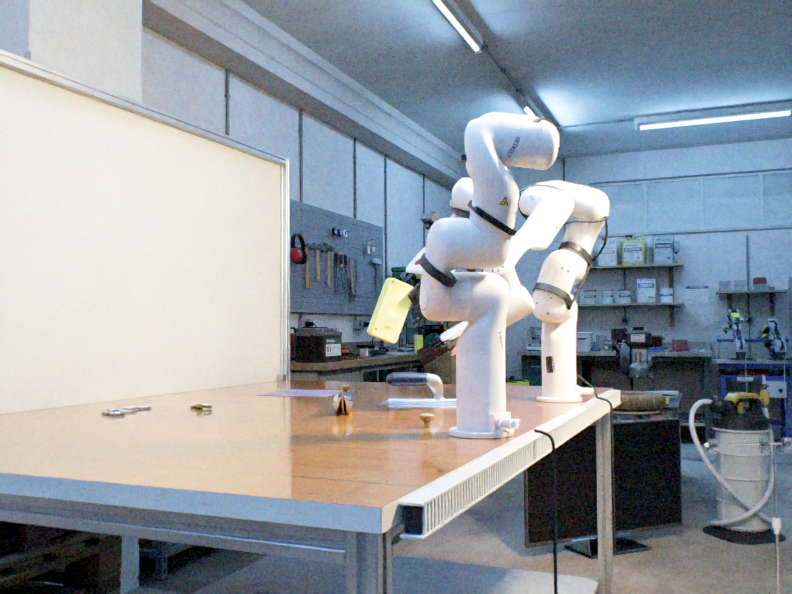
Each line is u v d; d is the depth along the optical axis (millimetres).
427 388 2662
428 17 4490
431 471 1121
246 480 1064
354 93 5697
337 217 5876
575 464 3729
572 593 2488
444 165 7767
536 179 8361
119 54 3247
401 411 1931
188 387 2601
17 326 1986
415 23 4577
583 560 3615
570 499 3710
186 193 2613
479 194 1411
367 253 6298
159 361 2473
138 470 1147
